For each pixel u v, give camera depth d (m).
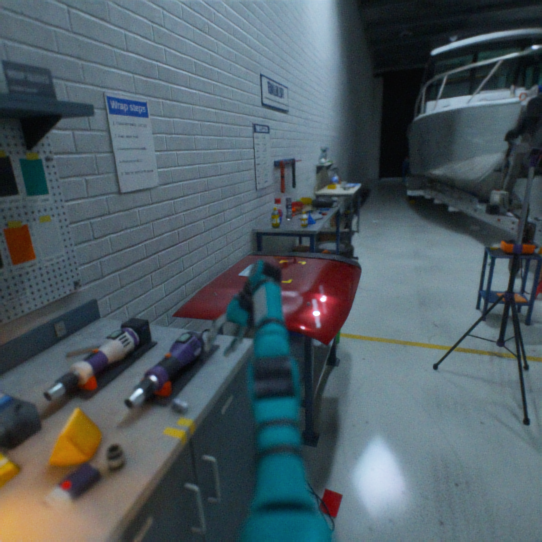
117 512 0.703
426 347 2.860
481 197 6.428
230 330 2.927
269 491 0.417
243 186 2.997
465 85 8.510
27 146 1.214
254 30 3.021
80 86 1.424
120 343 1.180
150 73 1.812
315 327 1.616
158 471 0.798
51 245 1.326
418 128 6.881
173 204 2.067
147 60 1.785
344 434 2.038
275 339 0.668
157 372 1.009
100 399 1.036
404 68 15.254
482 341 2.907
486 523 1.524
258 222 3.381
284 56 3.817
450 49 6.062
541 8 9.860
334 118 6.944
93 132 1.497
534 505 1.588
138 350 1.234
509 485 1.686
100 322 1.523
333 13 6.225
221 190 2.624
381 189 13.177
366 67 12.354
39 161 1.262
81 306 1.468
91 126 1.486
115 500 0.728
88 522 0.156
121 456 0.795
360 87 10.949
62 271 1.378
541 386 2.346
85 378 1.057
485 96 5.666
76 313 1.444
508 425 2.040
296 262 2.341
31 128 1.184
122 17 1.612
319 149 5.796
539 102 4.015
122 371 1.166
